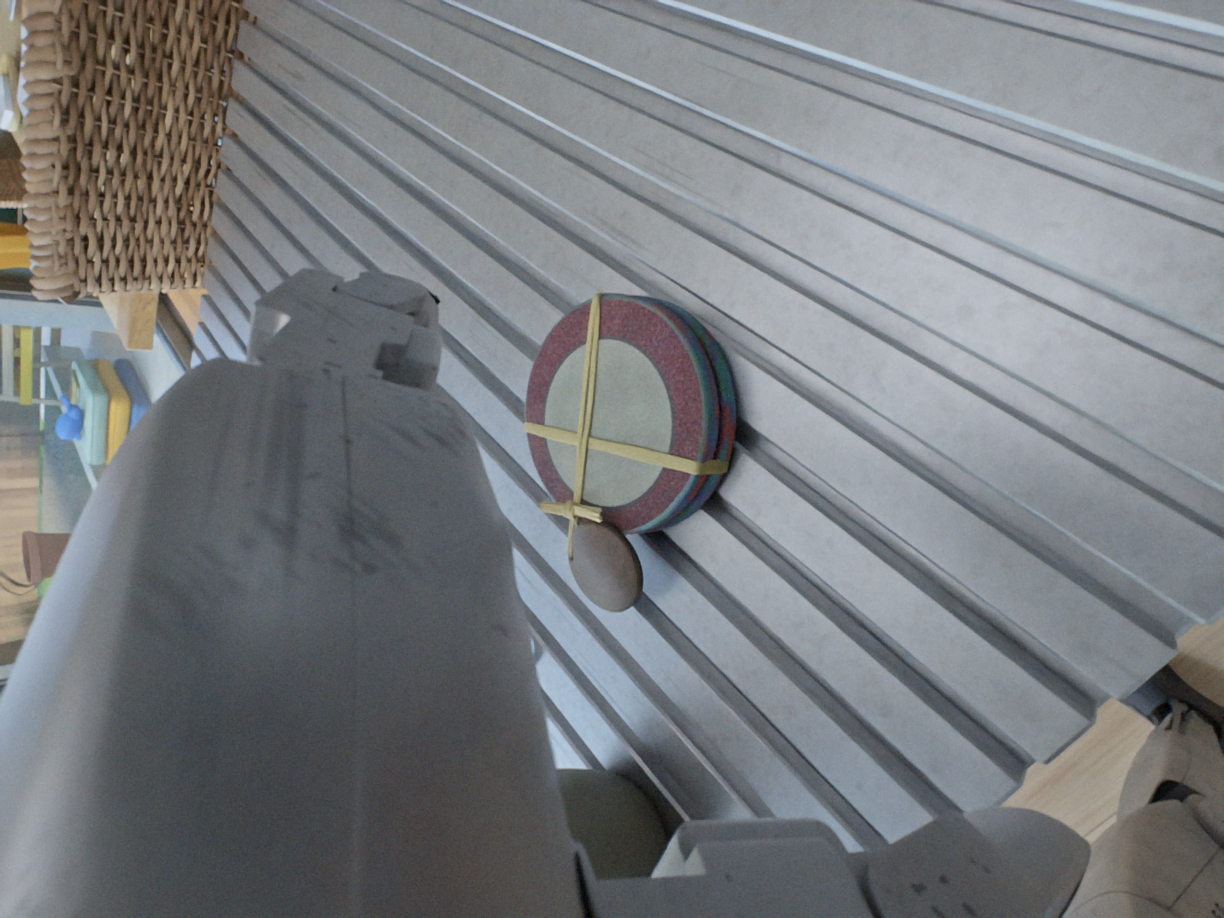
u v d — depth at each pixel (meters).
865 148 0.212
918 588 0.212
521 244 0.323
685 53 0.253
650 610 0.295
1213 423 0.162
